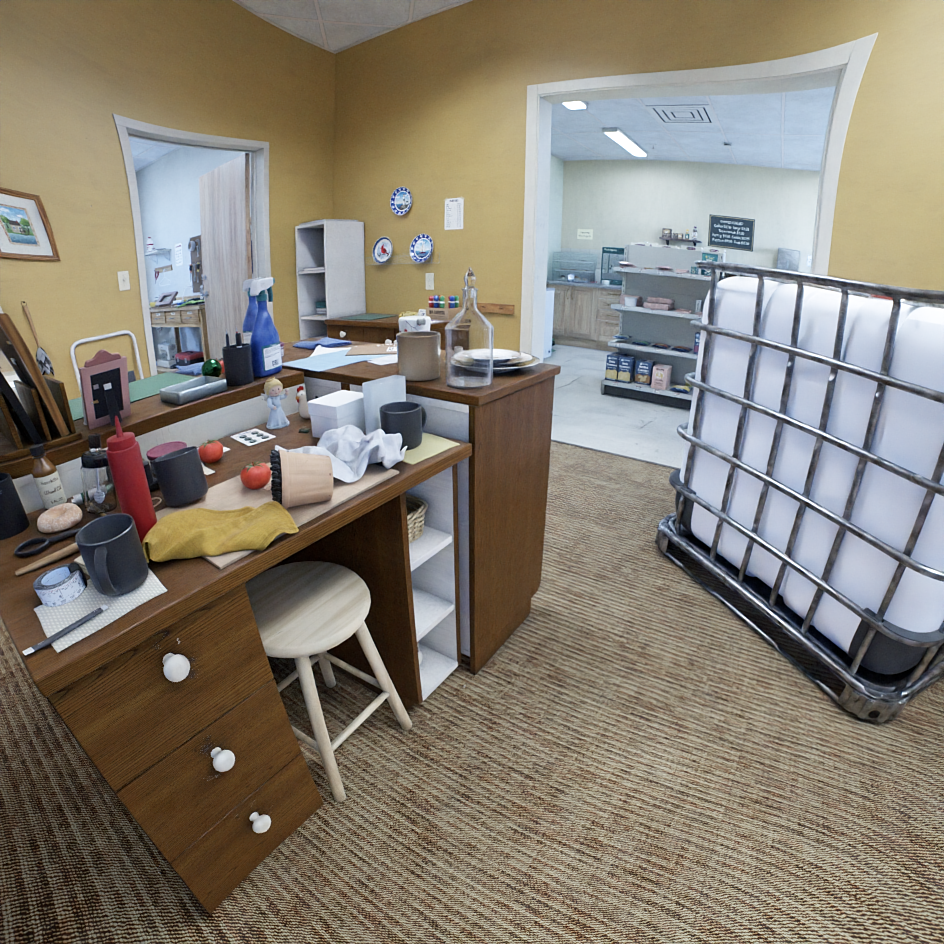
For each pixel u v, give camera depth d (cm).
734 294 153.2
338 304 342.4
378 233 338.3
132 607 53.8
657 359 447.3
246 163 288.7
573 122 446.8
